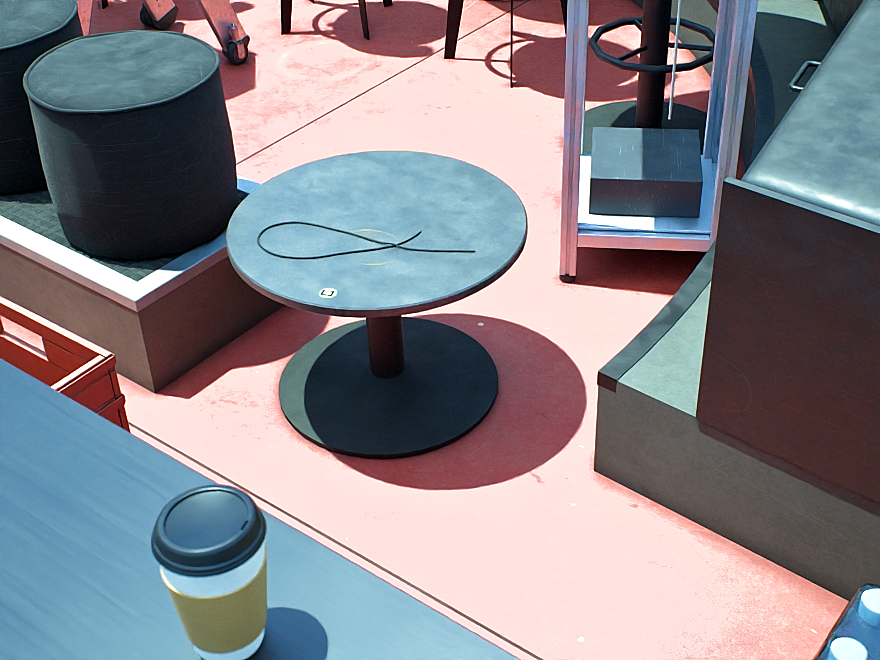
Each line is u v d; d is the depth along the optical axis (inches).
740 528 90.79
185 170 103.25
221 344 112.78
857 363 76.85
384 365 104.75
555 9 174.08
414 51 164.16
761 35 140.79
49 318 113.52
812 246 74.93
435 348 110.41
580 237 116.73
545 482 97.63
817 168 76.87
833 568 86.65
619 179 115.91
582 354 110.67
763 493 87.60
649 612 86.86
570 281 119.76
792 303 77.90
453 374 107.35
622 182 116.06
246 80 158.50
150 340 105.28
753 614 86.47
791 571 89.47
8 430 37.69
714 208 113.14
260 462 100.50
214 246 108.45
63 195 104.56
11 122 112.11
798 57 135.81
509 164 138.90
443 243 95.30
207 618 28.81
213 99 103.88
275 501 96.84
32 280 111.89
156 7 169.95
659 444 92.16
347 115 149.79
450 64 160.57
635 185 116.08
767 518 88.51
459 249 94.55
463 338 112.05
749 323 80.91
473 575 90.08
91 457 36.59
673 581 89.07
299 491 97.65
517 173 137.21
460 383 106.45
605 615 86.76
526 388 107.06
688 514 93.73
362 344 111.14
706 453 89.40
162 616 31.65
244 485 98.40
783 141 80.10
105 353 66.25
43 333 69.05
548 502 95.84
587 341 112.18
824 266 75.05
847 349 76.84
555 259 123.14
